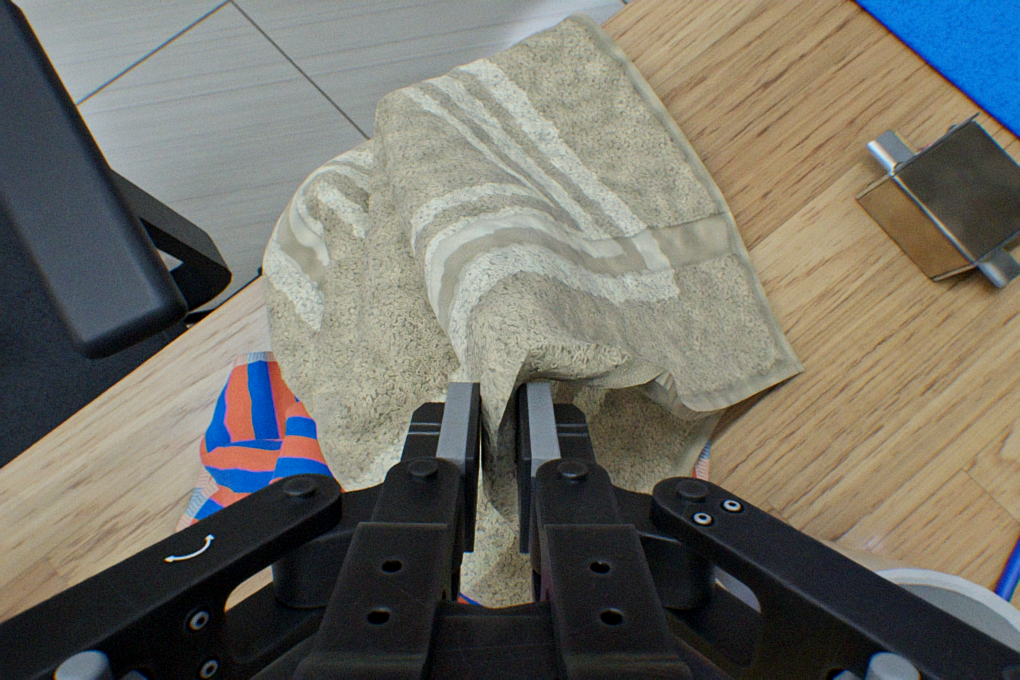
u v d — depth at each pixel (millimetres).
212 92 1102
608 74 309
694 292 278
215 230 1067
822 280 305
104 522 285
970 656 84
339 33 1121
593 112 304
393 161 248
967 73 316
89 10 1121
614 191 289
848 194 311
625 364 163
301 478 115
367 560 90
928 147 285
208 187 1077
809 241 308
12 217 377
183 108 1097
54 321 578
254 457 266
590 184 288
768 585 98
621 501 121
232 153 1087
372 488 124
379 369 220
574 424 148
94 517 285
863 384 298
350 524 113
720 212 301
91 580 93
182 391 293
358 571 88
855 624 88
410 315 230
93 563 282
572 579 88
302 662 72
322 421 226
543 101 304
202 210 1072
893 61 322
